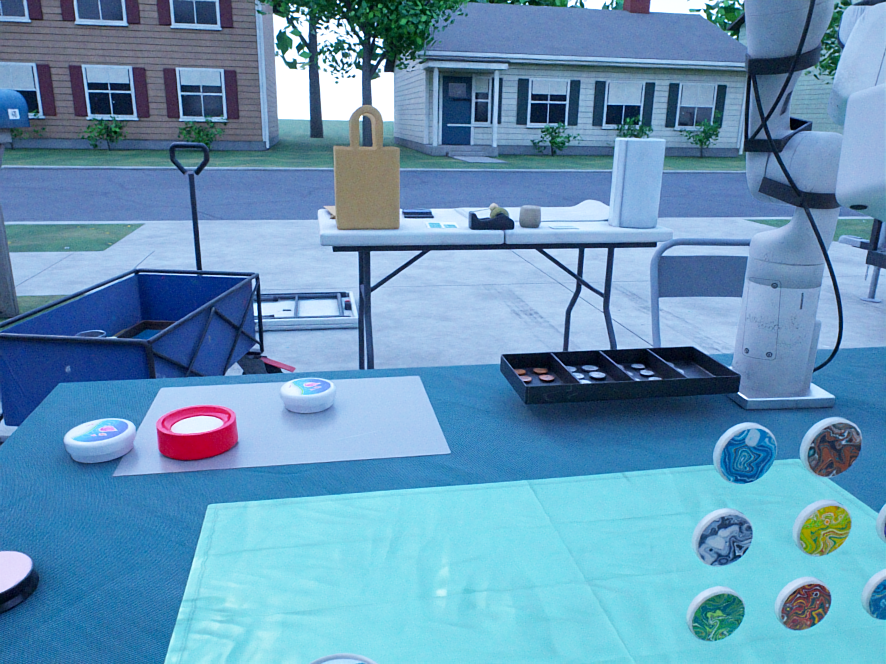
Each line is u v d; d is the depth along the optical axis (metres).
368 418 0.860
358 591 0.546
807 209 0.833
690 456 0.781
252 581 0.556
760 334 0.915
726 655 0.488
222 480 0.709
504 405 0.909
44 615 0.515
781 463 0.767
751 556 0.601
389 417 0.864
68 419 0.842
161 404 0.888
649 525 0.644
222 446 0.758
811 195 0.835
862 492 0.711
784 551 0.609
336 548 0.600
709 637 0.461
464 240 2.321
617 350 0.959
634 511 0.666
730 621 0.460
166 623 0.509
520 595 0.545
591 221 2.605
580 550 0.604
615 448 0.796
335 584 0.554
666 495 0.696
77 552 0.589
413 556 0.591
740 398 0.920
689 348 0.979
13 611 0.518
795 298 0.887
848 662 0.484
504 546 0.608
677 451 0.792
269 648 0.486
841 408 0.922
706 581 0.567
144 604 0.528
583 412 0.893
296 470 0.732
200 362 2.231
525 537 0.621
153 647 0.486
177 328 2.060
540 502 0.678
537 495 0.691
